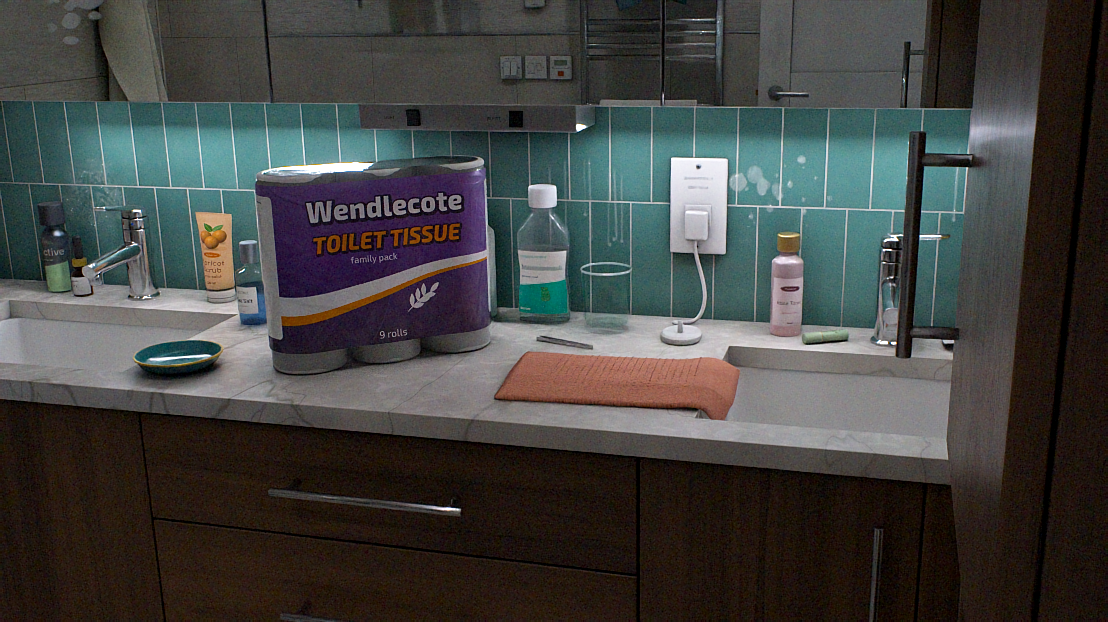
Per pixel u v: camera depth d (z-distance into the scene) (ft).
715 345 5.491
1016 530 1.693
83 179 6.730
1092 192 1.538
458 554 4.843
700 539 4.512
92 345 6.479
